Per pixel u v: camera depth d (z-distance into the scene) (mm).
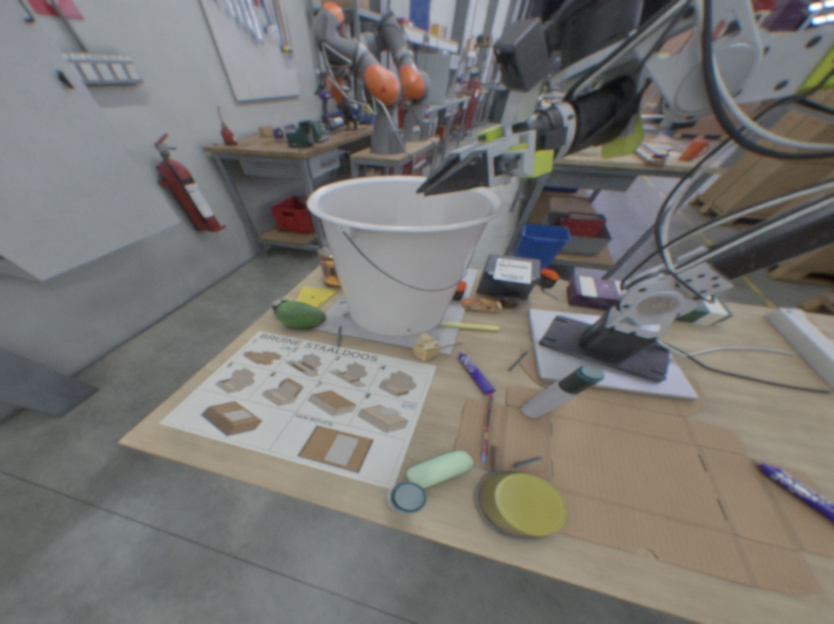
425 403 437
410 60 1912
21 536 969
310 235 2272
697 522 321
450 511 329
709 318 559
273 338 540
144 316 1717
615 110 261
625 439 394
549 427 408
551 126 270
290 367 487
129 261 1540
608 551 303
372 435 397
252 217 2241
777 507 333
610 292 595
